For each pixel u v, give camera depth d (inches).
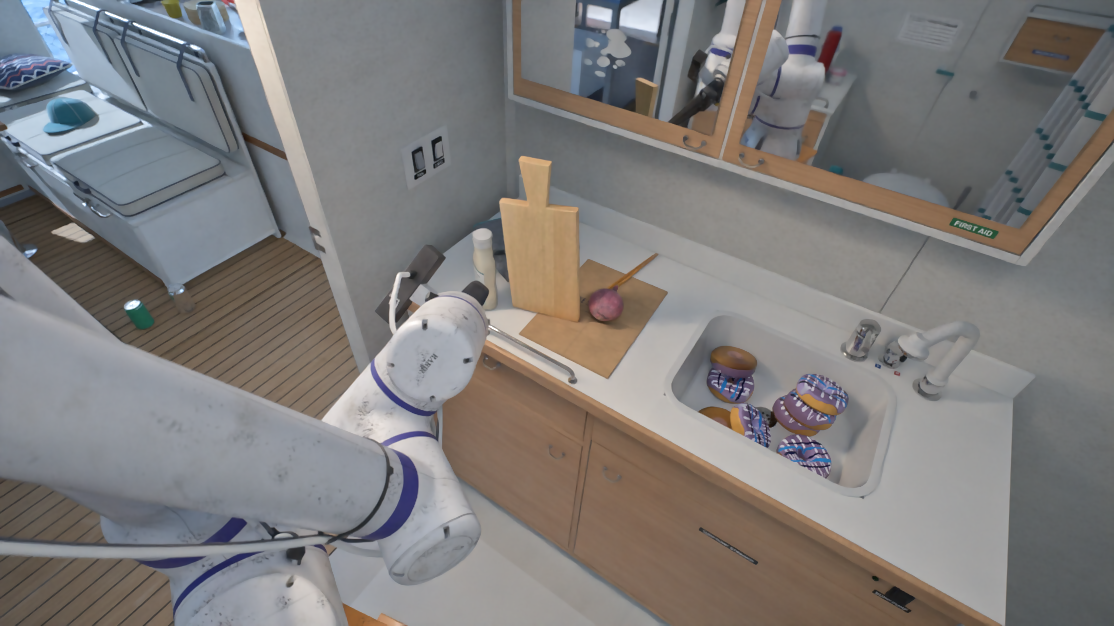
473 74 46.92
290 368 83.20
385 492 19.03
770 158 36.10
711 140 37.73
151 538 20.44
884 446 37.50
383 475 19.16
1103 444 39.51
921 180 31.68
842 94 31.48
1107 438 39.11
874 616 36.49
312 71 34.11
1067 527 44.86
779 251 45.50
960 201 31.15
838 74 31.02
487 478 62.75
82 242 103.73
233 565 22.10
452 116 46.85
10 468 10.75
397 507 19.76
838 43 30.17
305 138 35.64
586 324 45.06
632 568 54.13
